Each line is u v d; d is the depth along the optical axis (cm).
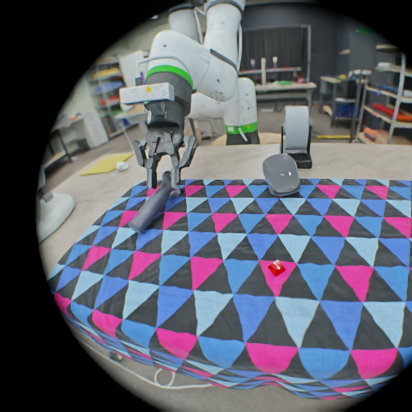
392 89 165.1
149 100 29.2
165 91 28.7
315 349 17.2
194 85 39.2
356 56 136.6
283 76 471.3
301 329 18.9
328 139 274.6
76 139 367.9
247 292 22.9
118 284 24.7
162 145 36.8
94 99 404.6
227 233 31.3
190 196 41.4
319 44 429.3
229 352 17.7
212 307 21.6
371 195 36.4
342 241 27.9
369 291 21.3
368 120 287.9
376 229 29.1
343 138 272.3
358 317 19.2
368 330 17.9
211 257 27.6
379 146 56.7
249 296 22.4
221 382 27.0
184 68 36.0
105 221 36.8
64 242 32.6
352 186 39.4
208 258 27.5
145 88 28.4
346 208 33.9
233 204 37.7
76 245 31.6
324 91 361.5
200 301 22.3
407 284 21.2
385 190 37.3
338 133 295.1
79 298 22.7
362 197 36.1
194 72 40.1
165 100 29.8
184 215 36.1
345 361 16.0
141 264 27.4
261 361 17.2
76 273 26.4
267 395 63.0
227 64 44.6
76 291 23.7
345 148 56.5
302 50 444.7
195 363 20.6
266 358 17.1
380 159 49.2
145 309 21.7
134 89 28.4
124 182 50.8
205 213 36.1
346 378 16.6
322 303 20.9
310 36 421.0
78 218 38.8
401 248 25.6
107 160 66.8
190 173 50.9
